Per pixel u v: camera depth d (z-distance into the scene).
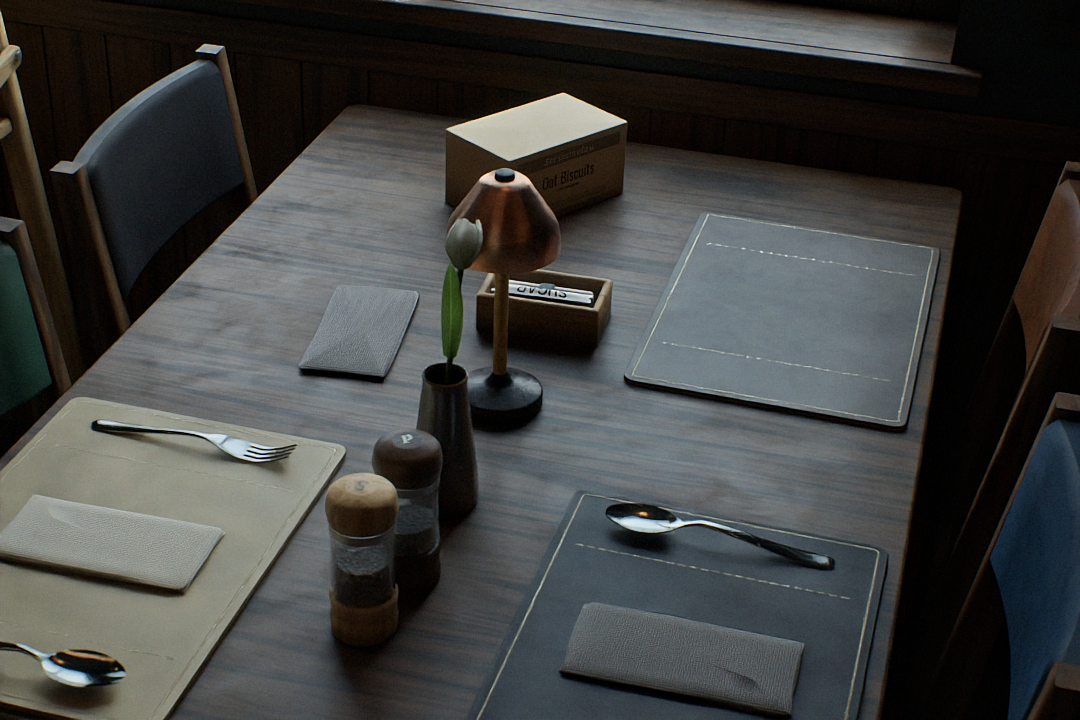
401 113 2.221
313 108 2.341
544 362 1.699
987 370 2.000
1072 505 1.358
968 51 2.068
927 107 2.115
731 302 1.806
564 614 1.360
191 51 2.348
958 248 2.190
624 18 2.178
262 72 2.335
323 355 1.683
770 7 2.232
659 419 1.617
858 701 1.284
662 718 1.262
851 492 1.526
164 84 2.010
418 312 1.777
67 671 1.276
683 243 1.931
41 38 2.402
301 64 2.317
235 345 1.708
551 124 1.977
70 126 2.460
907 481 1.543
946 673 1.600
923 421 1.630
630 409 1.631
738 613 1.368
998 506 1.674
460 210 1.523
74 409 1.589
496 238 1.497
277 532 1.439
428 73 2.265
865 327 1.770
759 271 1.868
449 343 1.430
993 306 2.215
